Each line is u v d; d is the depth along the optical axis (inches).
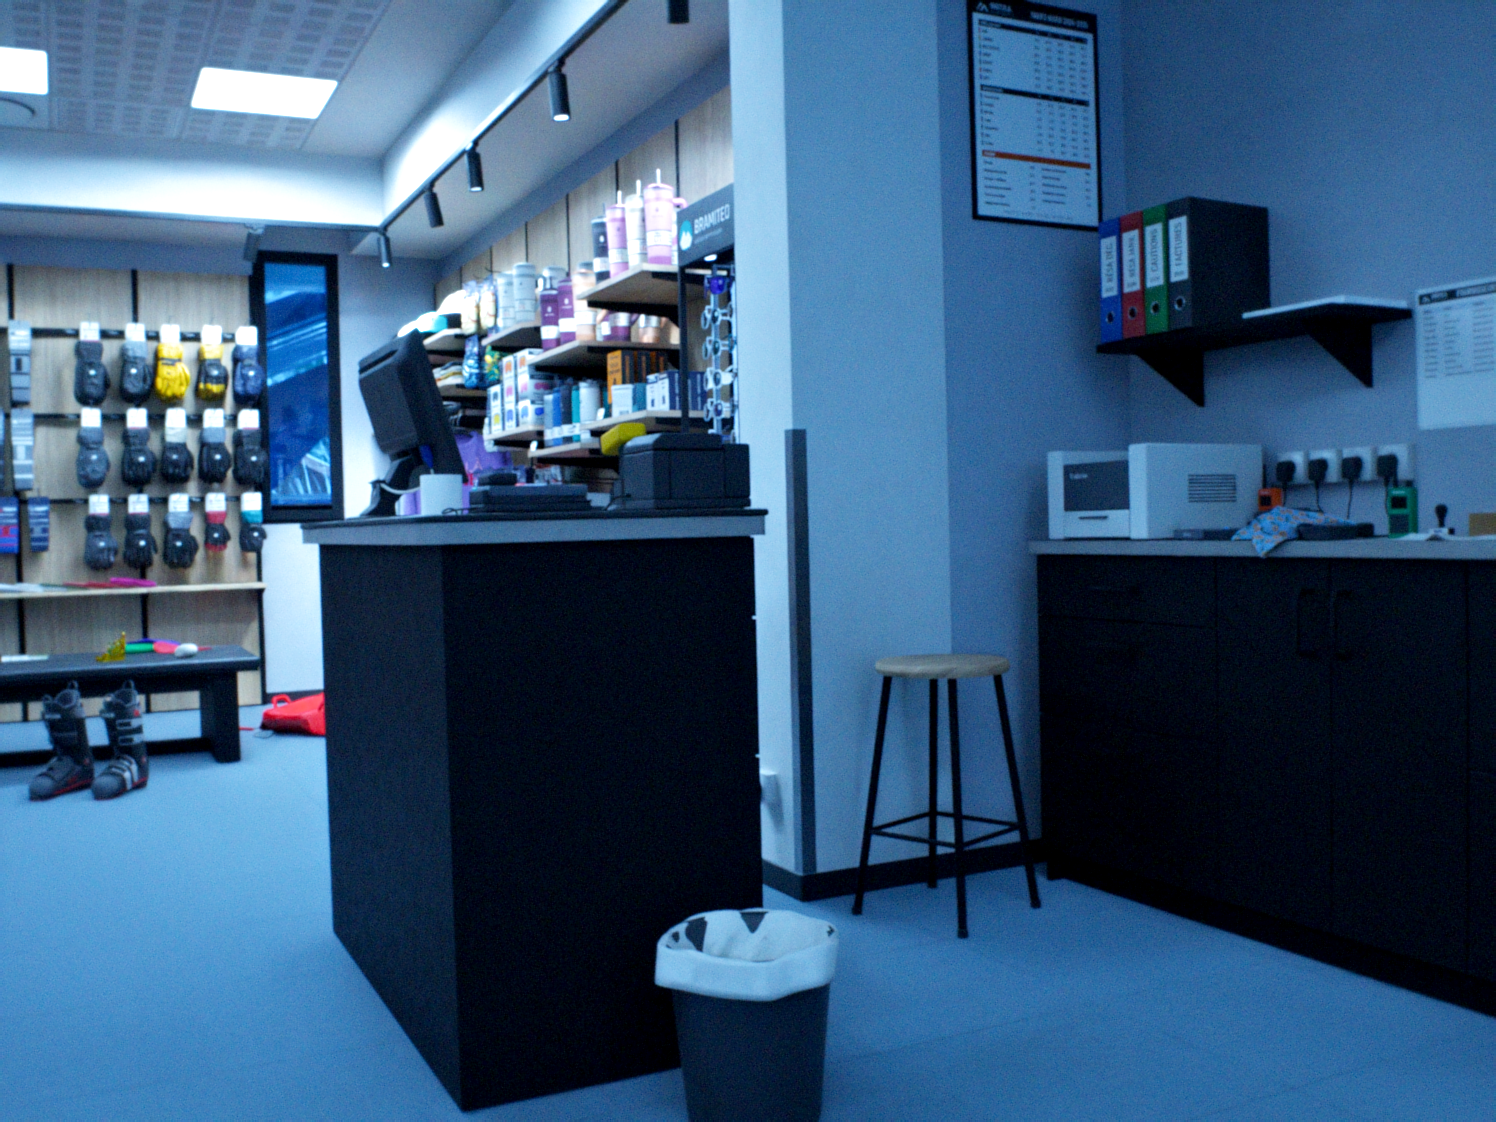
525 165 245.83
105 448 294.51
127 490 296.60
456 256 316.11
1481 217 116.83
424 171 260.65
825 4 138.61
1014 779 133.57
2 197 261.50
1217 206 134.19
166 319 299.67
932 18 144.39
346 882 123.27
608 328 207.72
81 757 206.85
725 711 97.39
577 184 242.84
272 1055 99.99
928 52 144.21
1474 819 98.83
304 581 315.36
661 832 95.31
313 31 217.93
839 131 139.50
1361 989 107.90
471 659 89.21
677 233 161.65
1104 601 134.08
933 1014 105.79
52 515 289.99
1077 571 137.51
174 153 275.39
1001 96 148.15
